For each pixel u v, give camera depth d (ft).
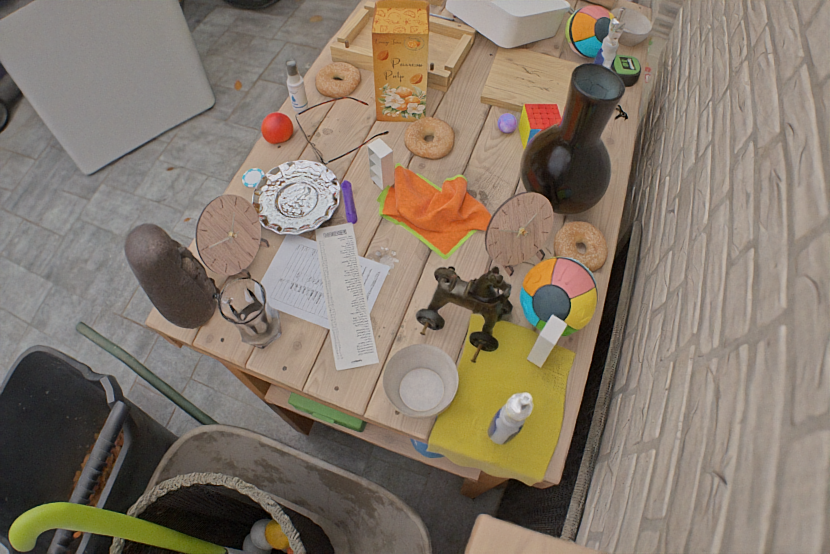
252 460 3.823
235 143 7.198
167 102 6.818
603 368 2.998
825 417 0.976
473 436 2.256
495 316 2.255
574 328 2.278
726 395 1.481
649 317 2.619
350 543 3.951
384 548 3.626
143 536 2.344
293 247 2.648
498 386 2.360
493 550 1.221
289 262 2.609
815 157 1.308
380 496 3.496
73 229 6.495
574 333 2.494
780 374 1.219
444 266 2.633
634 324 2.846
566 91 3.150
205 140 7.220
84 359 5.685
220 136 7.256
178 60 6.412
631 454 2.177
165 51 6.173
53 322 5.871
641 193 3.727
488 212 2.727
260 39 8.264
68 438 4.640
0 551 4.571
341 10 8.651
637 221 3.302
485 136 3.026
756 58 1.955
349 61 3.236
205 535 3.193
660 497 1.687
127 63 5.929
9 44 4.644
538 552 1.220
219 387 5.637
